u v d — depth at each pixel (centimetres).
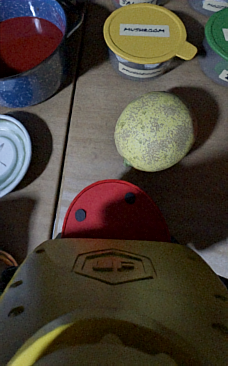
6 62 31.8
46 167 27.6
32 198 25.9
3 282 14.7
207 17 38.7
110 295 8.9
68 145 28.8
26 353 6.1
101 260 12.2
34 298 9.1
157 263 11.7
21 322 7.9
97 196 20.4
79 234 19.0
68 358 5.1
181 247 13.9
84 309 6.6
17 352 6.5
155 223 19.0
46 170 27.4
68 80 33.9
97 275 10.4
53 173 27.1
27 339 7.2
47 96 31.6
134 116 23.4
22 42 33.5
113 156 27.7
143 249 13.4
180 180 25.8
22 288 9.9
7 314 8.4
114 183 20.8
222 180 25.6
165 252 13.1
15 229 24.4
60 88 33.3
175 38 29.5
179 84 32.3
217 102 30.5
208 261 22.1
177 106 23.3
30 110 31.7
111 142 28.6
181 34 29.7
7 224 24.7
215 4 36.0
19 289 9.8
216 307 8.7
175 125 22.1
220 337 7.3
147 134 22.0
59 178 27.0
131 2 37.6
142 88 32.4
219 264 21.9
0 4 33.8
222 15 31.1
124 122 23.9
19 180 24.8
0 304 9.1
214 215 23.9
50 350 6.1
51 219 24.7
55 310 8.3
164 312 8.1
